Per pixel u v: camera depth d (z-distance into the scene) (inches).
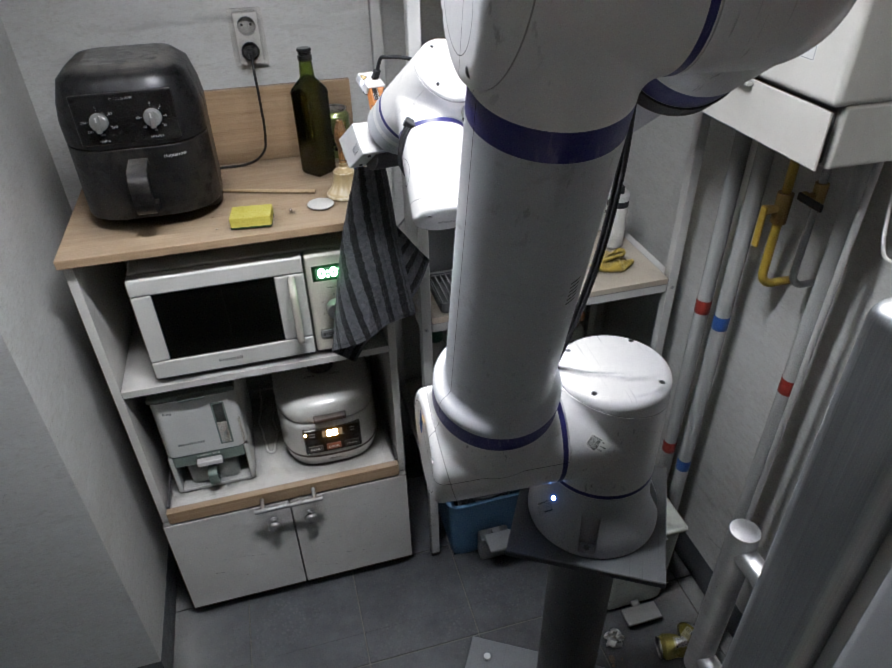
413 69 37.97
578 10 16.01
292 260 55.12
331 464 70.55
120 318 61.71
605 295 65.76
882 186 45.03
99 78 46.98
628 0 16.12
